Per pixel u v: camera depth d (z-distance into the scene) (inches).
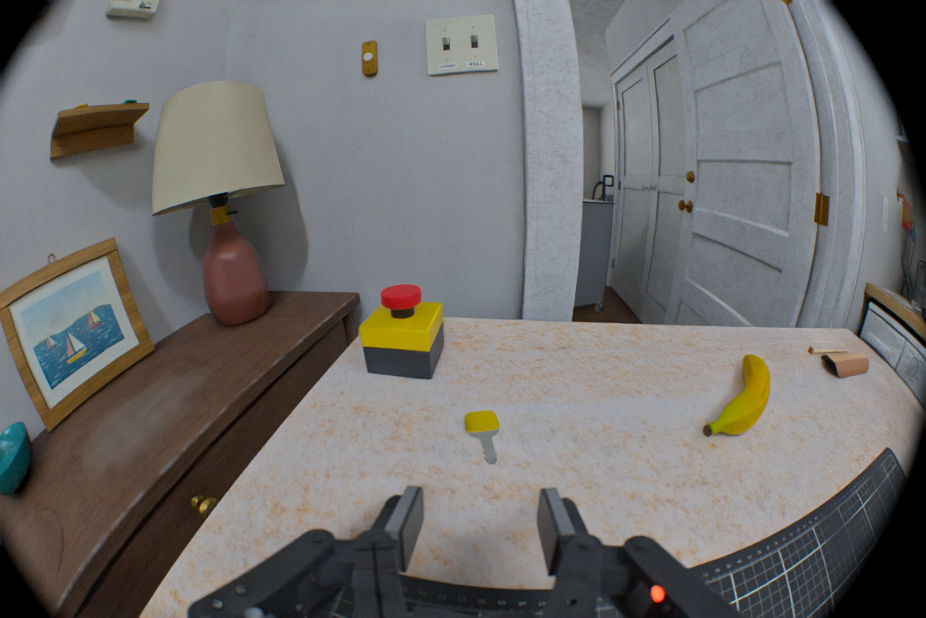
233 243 16.56
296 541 2.80
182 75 13.20
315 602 2.35
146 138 12.39
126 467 6.02
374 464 7.59
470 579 4.50
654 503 5.31
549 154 15.98
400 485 6.93
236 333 16.51
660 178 61.91
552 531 3.28
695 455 6.22
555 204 17.13
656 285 69.80
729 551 3.14
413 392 10.58
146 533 5.17
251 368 12.89
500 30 13.56
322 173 19.97
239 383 11.72
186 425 8.81
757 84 16.33
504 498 6.40
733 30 14.92
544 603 3.69
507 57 14.35
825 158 9.86
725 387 8.48
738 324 30.20
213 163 11.98
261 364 13.24
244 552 4.55
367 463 7.61
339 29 14.98
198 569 3.67
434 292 21.96
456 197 18.90
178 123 10.35
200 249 19.88
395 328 10.67
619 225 96.43
